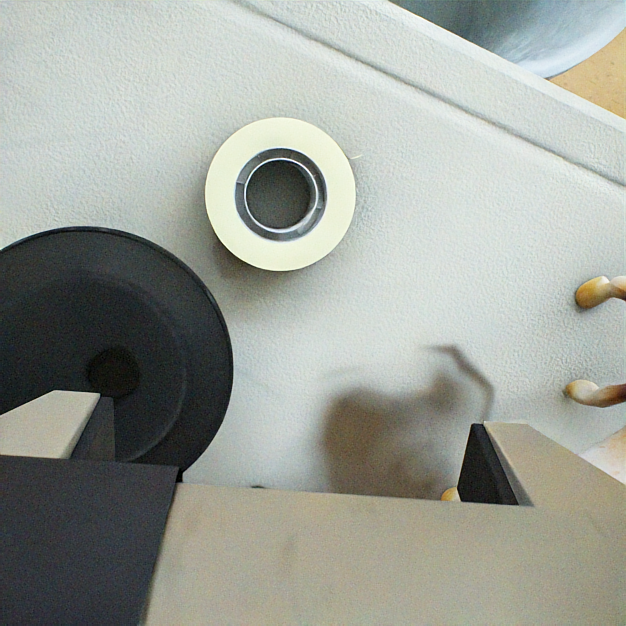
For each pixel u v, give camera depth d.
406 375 0.290
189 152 0.262
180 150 0.261
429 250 0.281
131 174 0.261
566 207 0.284
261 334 0.279
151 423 0.233
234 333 0.278
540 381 0.298
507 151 0.276
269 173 0.267
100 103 0.254
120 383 0.230
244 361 0.281
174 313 0.229
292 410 0.287
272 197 0.269
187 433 0.239
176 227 0.267
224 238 0.250
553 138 0.277
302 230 0.263
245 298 0.276
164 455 0.240
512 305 0.290
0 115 0.251
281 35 0.257
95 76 0.252
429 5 0.959
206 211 0.267
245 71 0.258
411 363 0.290
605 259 0.291
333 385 0.287
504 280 0.287
